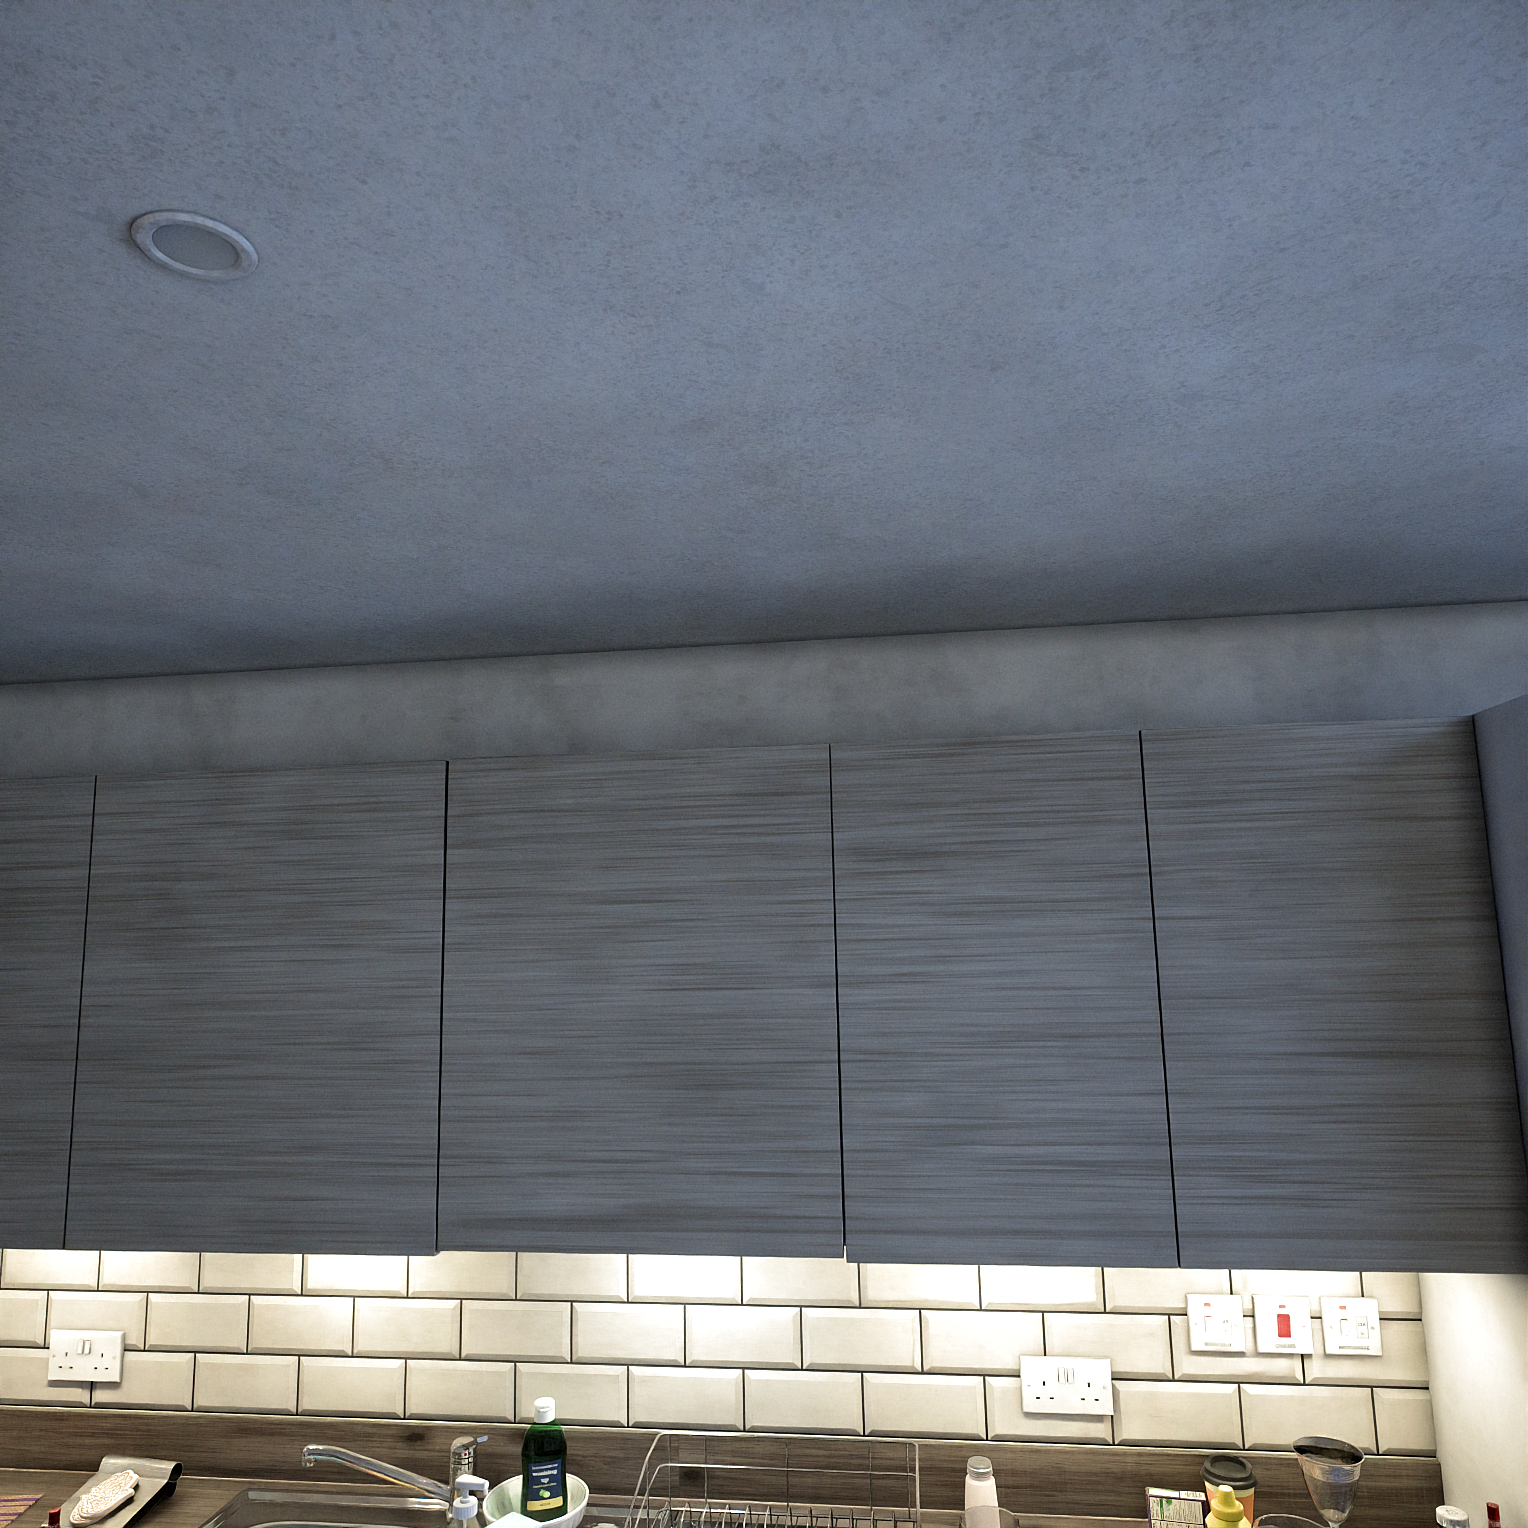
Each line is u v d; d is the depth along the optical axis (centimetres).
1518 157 79.7
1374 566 172.4
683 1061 162.4
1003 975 158.2
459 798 172.9
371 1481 195.8
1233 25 67.3
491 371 106.7
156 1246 168.9
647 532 150.8
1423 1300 178.3
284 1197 167.4
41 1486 198.2
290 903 174.1
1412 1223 146.7
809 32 67.2
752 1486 187.4
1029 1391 184.0
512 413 115.5
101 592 171.4
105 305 94.3
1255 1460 178.0
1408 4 66.1
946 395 113.6
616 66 69.5
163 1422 202.2
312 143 75.6
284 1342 202.4
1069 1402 182.9
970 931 159.7
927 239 87.7
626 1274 196.7
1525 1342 148.2
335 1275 203.0
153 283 91.3
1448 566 173.2
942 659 205.4
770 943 163.2
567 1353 195.9
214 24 65.6
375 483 132.5
